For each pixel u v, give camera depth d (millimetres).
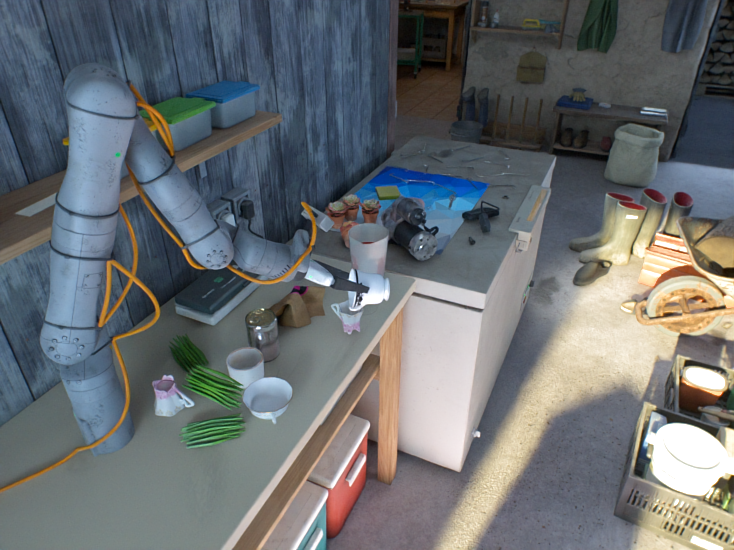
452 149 2735
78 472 1087
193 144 1319
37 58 1082
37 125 1113
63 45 1123
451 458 2105
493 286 1772
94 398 1048
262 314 1343
